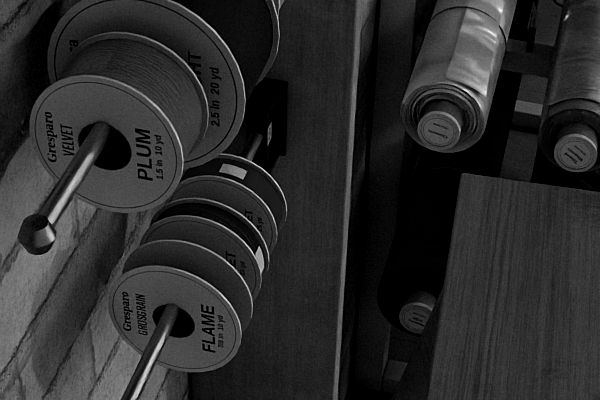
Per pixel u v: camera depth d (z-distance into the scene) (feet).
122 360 3.313
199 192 2.985
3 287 2.471
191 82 2.199
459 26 5.753
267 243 3.027
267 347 3.819
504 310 4.654
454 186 6.569
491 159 6.890
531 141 9.939
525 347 4.514
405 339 8.291
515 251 4.899
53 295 2.746
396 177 6.911
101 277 3.037
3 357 2.529
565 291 4.737
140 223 3.261
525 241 4.945
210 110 2.300
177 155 2.132
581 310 4.662
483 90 5.450
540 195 5.160
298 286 3.638
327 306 3.656
